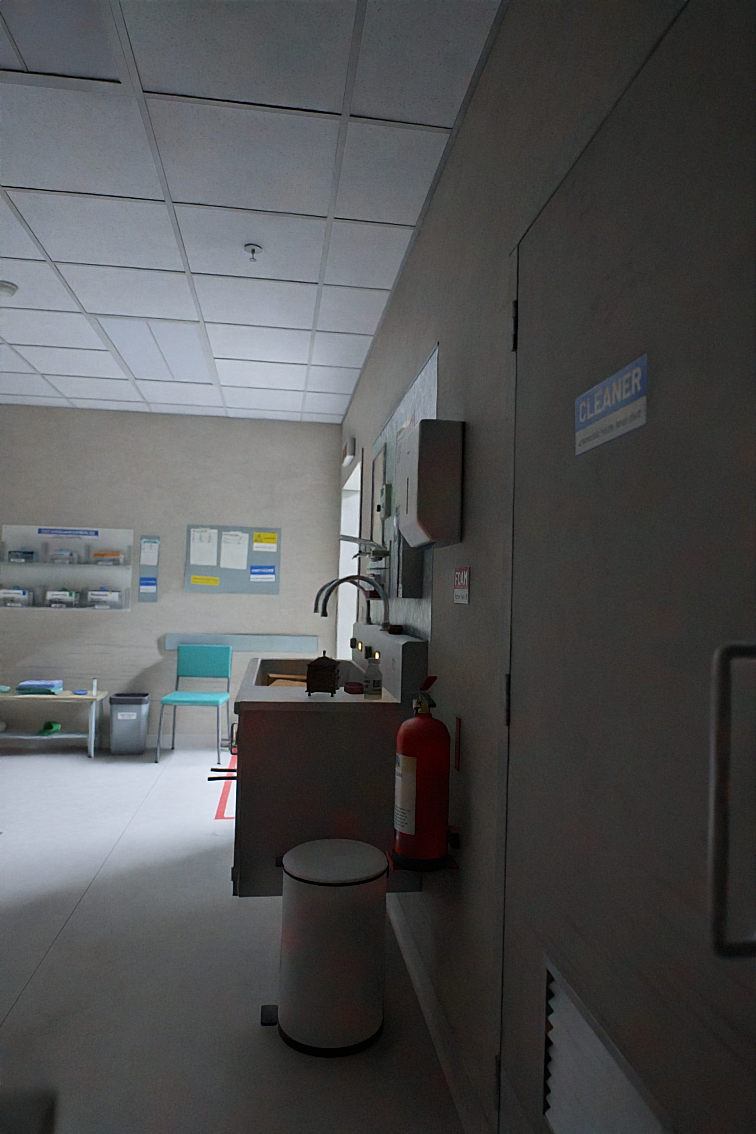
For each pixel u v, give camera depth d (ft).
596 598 3.663
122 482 18.922
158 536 18.977
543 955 4.165
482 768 5.646
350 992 6.420
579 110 4.146
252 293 11.314
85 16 5.815
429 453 6.479
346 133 7.258
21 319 12.634
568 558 4.035
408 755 6.160
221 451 19.332
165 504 19.065
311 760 7.569
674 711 2.909
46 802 13.691
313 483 19.668
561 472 4.177
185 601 19.052
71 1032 6.586
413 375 9.250
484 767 5.594
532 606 4.578
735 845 2.489
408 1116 5.648
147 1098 5.752
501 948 4.908
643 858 3.104
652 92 3.234
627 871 3.238
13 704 18.320
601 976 3.444
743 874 2.440
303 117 7.047
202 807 13.726
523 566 4.771
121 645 18.769
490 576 5.615
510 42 5.524
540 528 4.484
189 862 10.910
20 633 18.408
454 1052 6.111
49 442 18.683
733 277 2.609
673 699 2.920
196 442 19.243
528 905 4.451
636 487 3.287
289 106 6.895
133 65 6.352
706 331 2.771
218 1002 7.178
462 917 6.060
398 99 6.752
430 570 7.784
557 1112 3.939
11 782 14.993
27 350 14.299
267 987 7.488
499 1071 4.839
